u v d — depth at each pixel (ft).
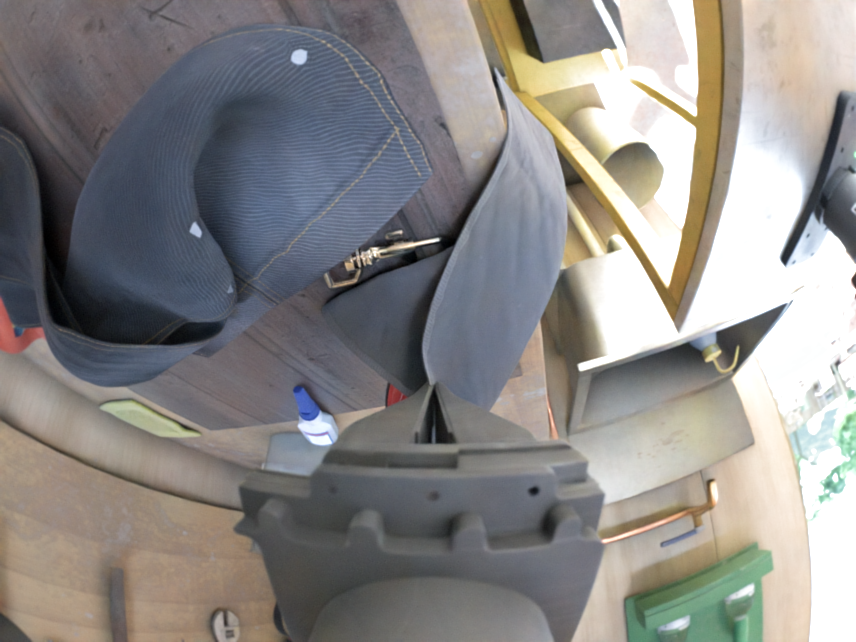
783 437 1.460
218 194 0.394
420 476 0.194
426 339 0.488
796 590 0.703
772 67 0.239
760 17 0.174
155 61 0.224
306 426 1.014
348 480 0.195
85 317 0.424
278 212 0.425
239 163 0.363
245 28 0.220
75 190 0.314
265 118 0.303
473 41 0.286
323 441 1.087
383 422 0.301
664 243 1.566
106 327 0.454
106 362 0.394
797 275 0.741
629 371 2.165
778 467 1.373
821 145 0.319
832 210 0.377
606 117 2.619
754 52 0.233
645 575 1.475
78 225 0.275
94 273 0.366
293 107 0.301
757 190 0.471
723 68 0.318
